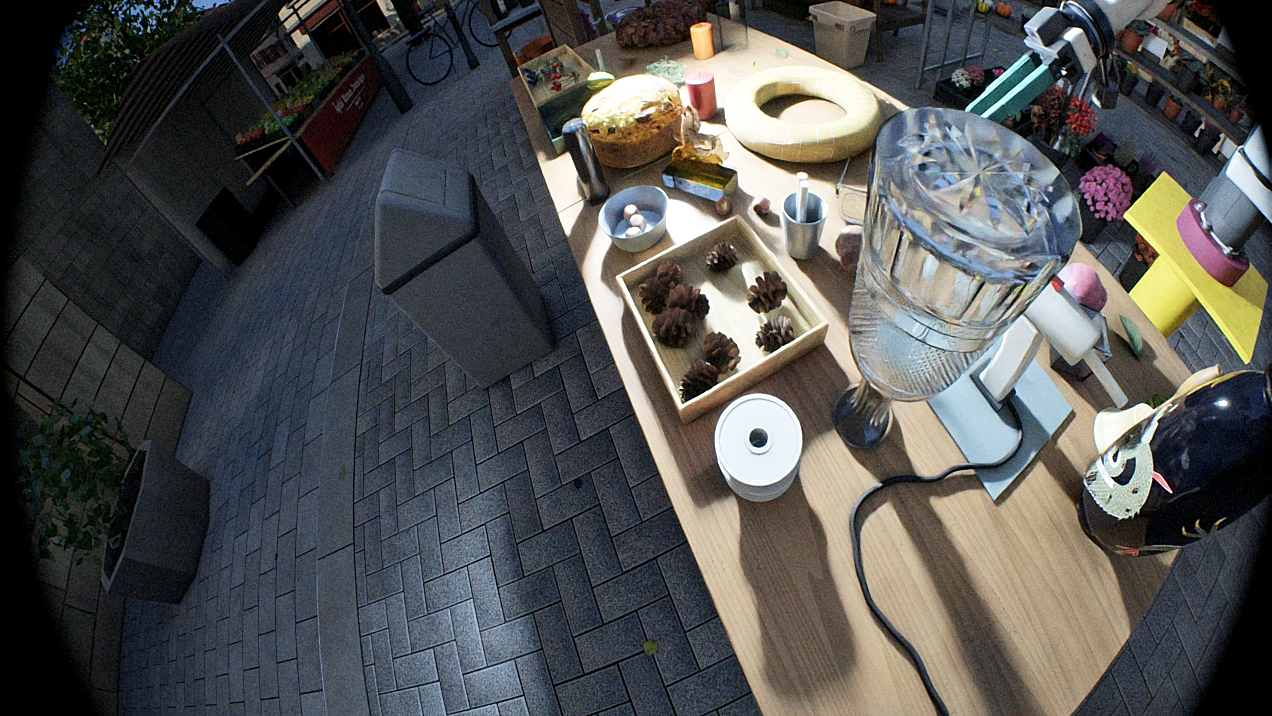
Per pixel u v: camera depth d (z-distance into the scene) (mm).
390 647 1064
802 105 680
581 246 604
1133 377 269
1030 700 181
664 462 399
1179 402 133
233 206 3746
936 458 323
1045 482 269
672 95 626
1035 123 1150
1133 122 1403
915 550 289
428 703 940
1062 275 317
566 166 747
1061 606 209
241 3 2311
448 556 1208
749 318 455
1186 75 539
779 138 563
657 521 1127
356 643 1081
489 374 1482
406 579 1190
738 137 629
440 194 1018
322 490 1492
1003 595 239
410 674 1000
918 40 2349
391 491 1401
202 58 3007
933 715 211
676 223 578
